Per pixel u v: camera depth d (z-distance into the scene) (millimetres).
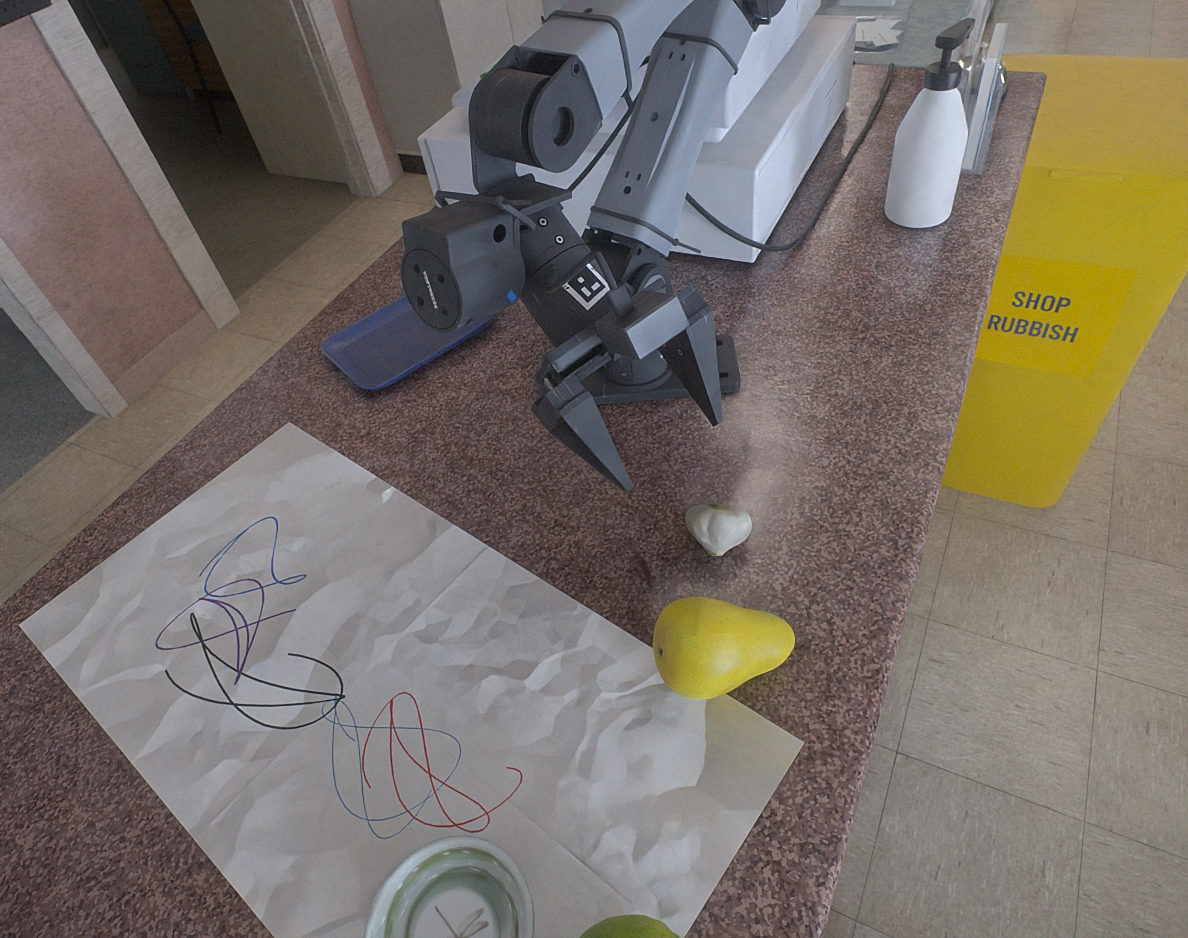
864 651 534
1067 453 1599
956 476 1776
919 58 1323
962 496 1795
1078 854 1277
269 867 488
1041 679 1482
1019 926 1221
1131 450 1819
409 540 655
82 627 639
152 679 595
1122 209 1217
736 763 493
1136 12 3427
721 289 838
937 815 1345
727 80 634
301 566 652
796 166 913
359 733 542
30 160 2060
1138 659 1483
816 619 555
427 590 618
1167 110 1241
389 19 2823
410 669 571
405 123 3128
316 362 846
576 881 459
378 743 535
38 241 2125
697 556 606
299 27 2761
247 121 3341
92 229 2245
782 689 523
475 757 519
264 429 781
